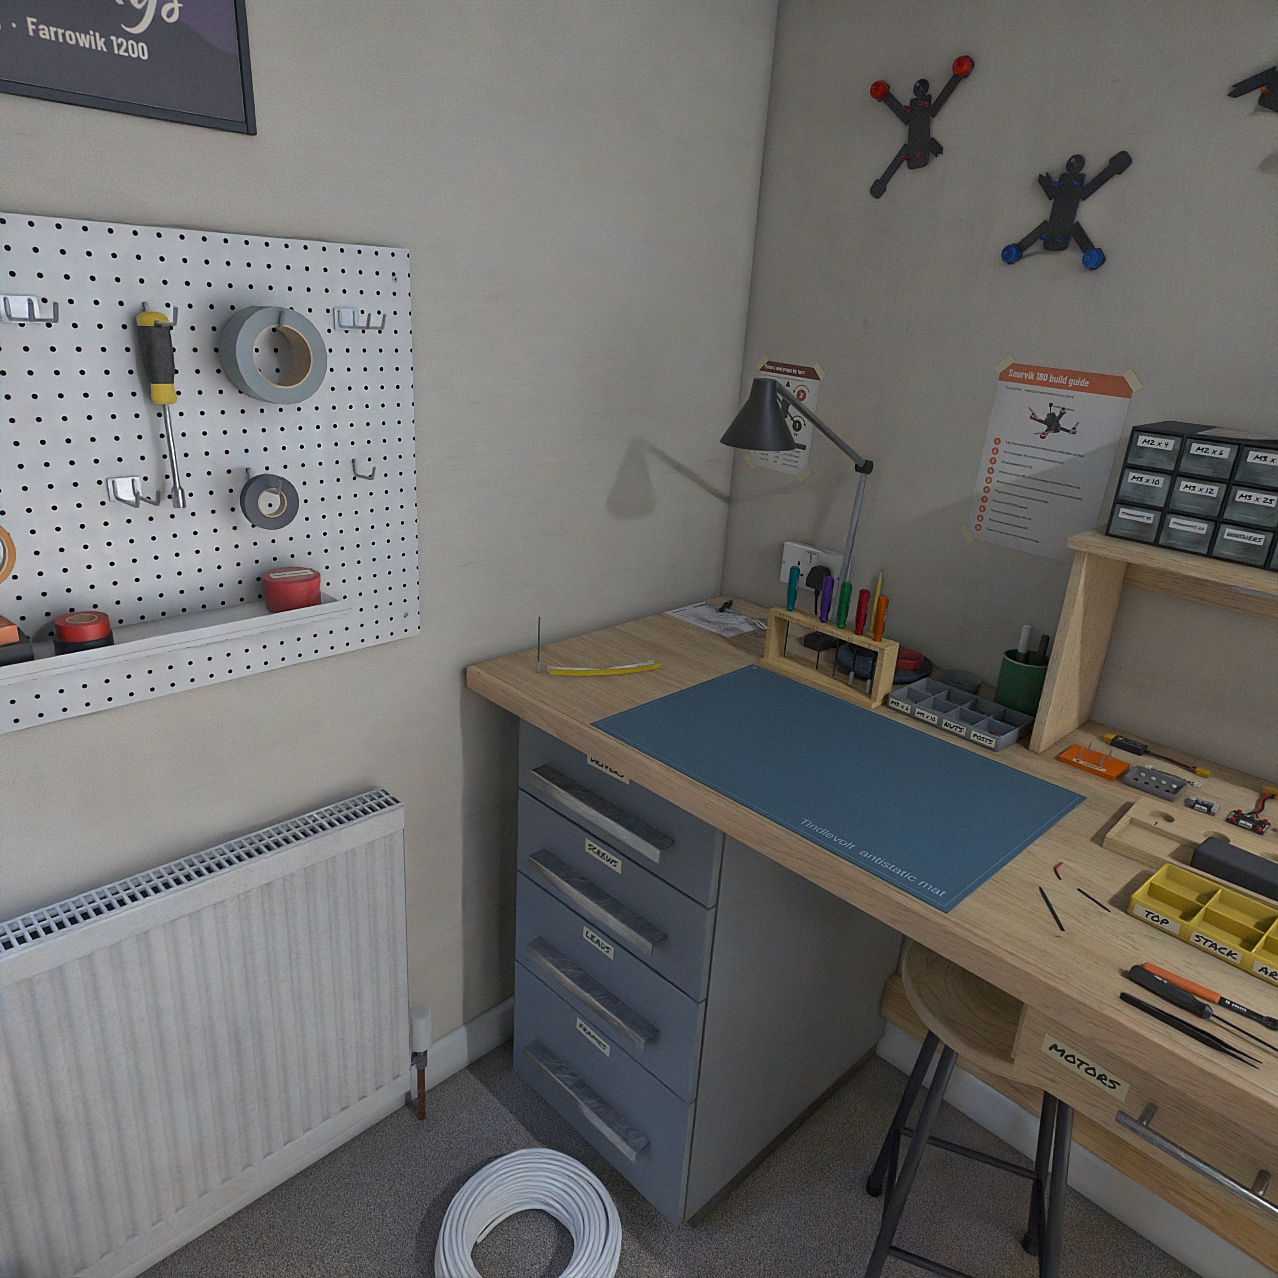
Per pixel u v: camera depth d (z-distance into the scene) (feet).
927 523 5.624
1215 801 4.409
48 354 3.493
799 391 6.062
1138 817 4.101
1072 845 3.967
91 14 3.347
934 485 5.541
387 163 4.239
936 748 4.718
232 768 4.576
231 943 4.489
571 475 5.554
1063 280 4.814
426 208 4.429
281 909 4.631
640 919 4.810
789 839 3.866
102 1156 4.354
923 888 3.596
